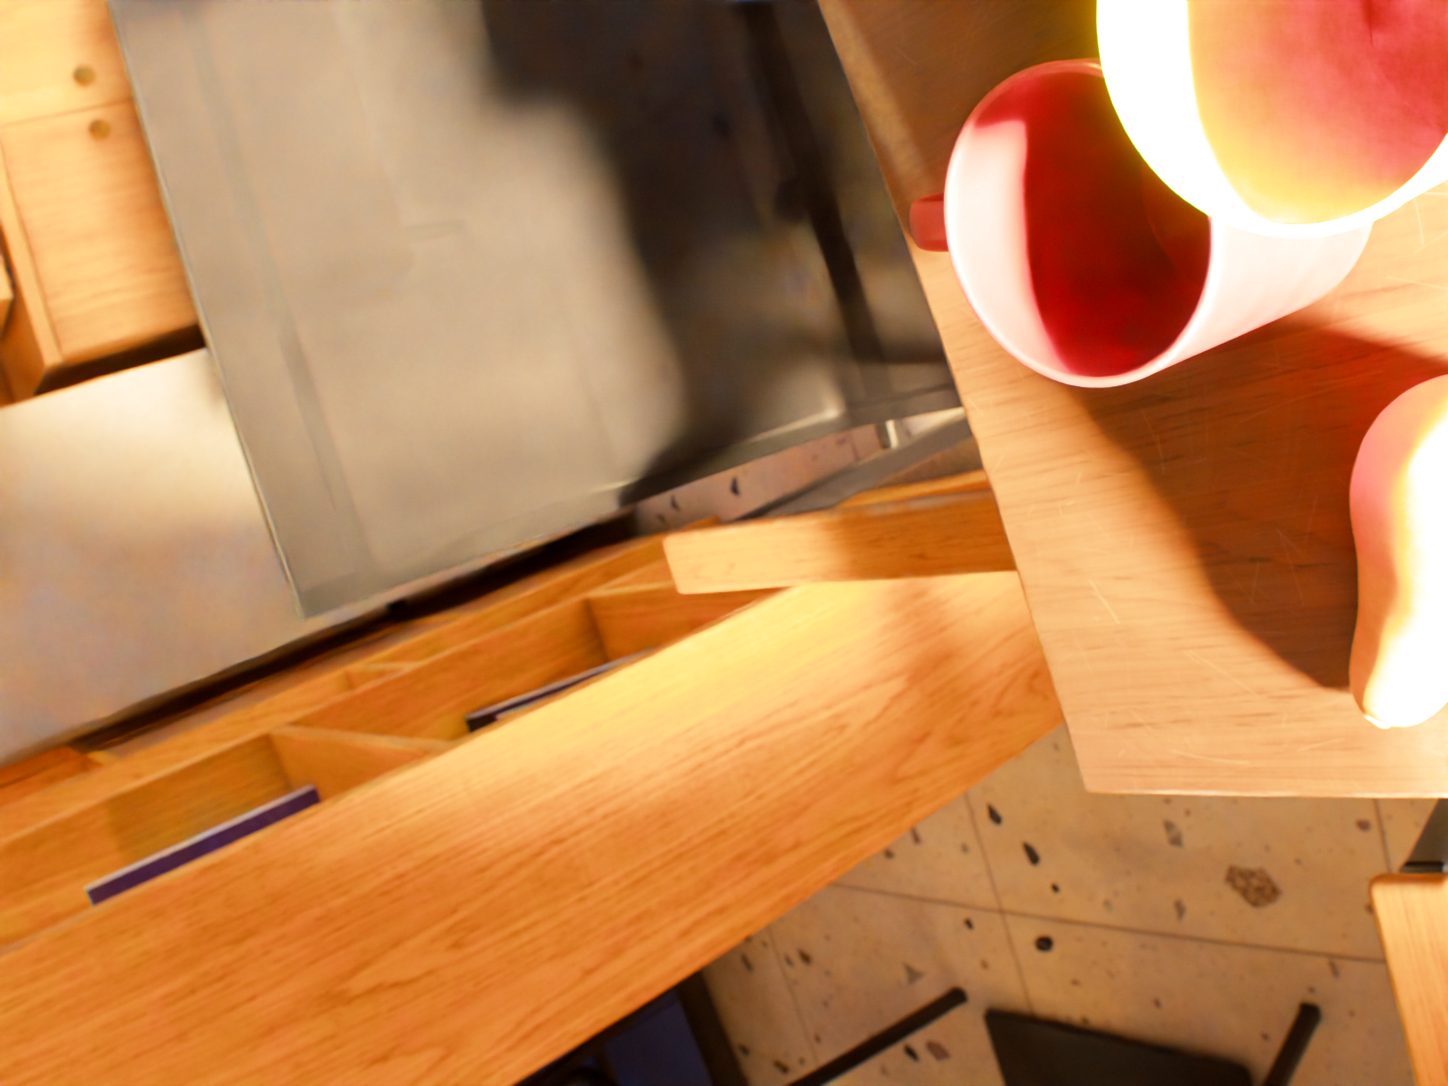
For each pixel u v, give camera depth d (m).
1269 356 0.368
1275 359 0.367
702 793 0.962
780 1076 2.361
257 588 1.697
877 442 1.591
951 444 1.069
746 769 0.989
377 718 1.301
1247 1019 1.415
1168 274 0.375
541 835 0.880
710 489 1.895
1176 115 0.252
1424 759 0.368
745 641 1.001
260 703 1.474
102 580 1.573
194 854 1.079
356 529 0.865
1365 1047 1.289
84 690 1.543
